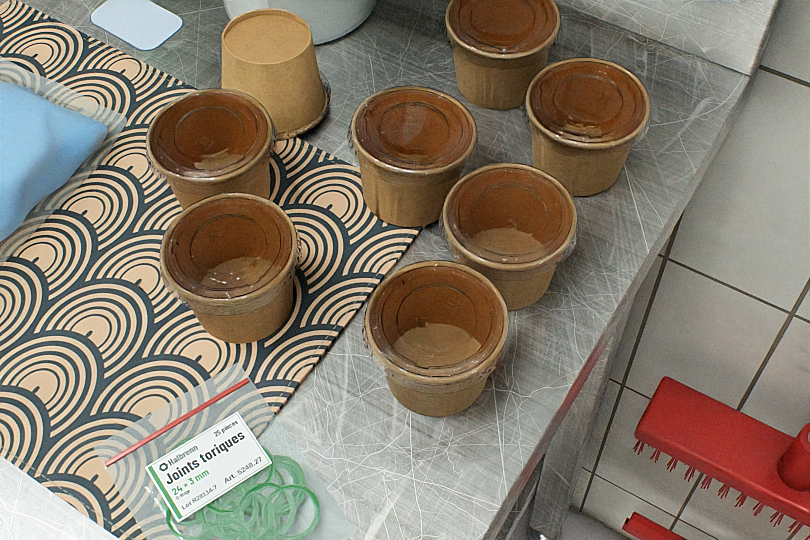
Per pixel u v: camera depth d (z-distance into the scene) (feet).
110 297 1.954
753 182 2.606
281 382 1.838
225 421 1.761
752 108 2.430
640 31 2.336
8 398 1.833
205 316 1.805
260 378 1.844
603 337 1.930
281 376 1.845
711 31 2.227
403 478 1.739
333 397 1.832
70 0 2.470
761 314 2.975
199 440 1.741
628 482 4.260
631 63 2.299
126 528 1.688
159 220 2.059
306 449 1.775
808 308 2.846
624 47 2.327
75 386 1.844
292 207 2.069
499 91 2.165
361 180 2.106
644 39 2.342
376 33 2.376
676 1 2.219
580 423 3.565
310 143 2.184
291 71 2.064
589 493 4.553
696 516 4.151
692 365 3.365
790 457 2.988
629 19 2.327
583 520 4.732
